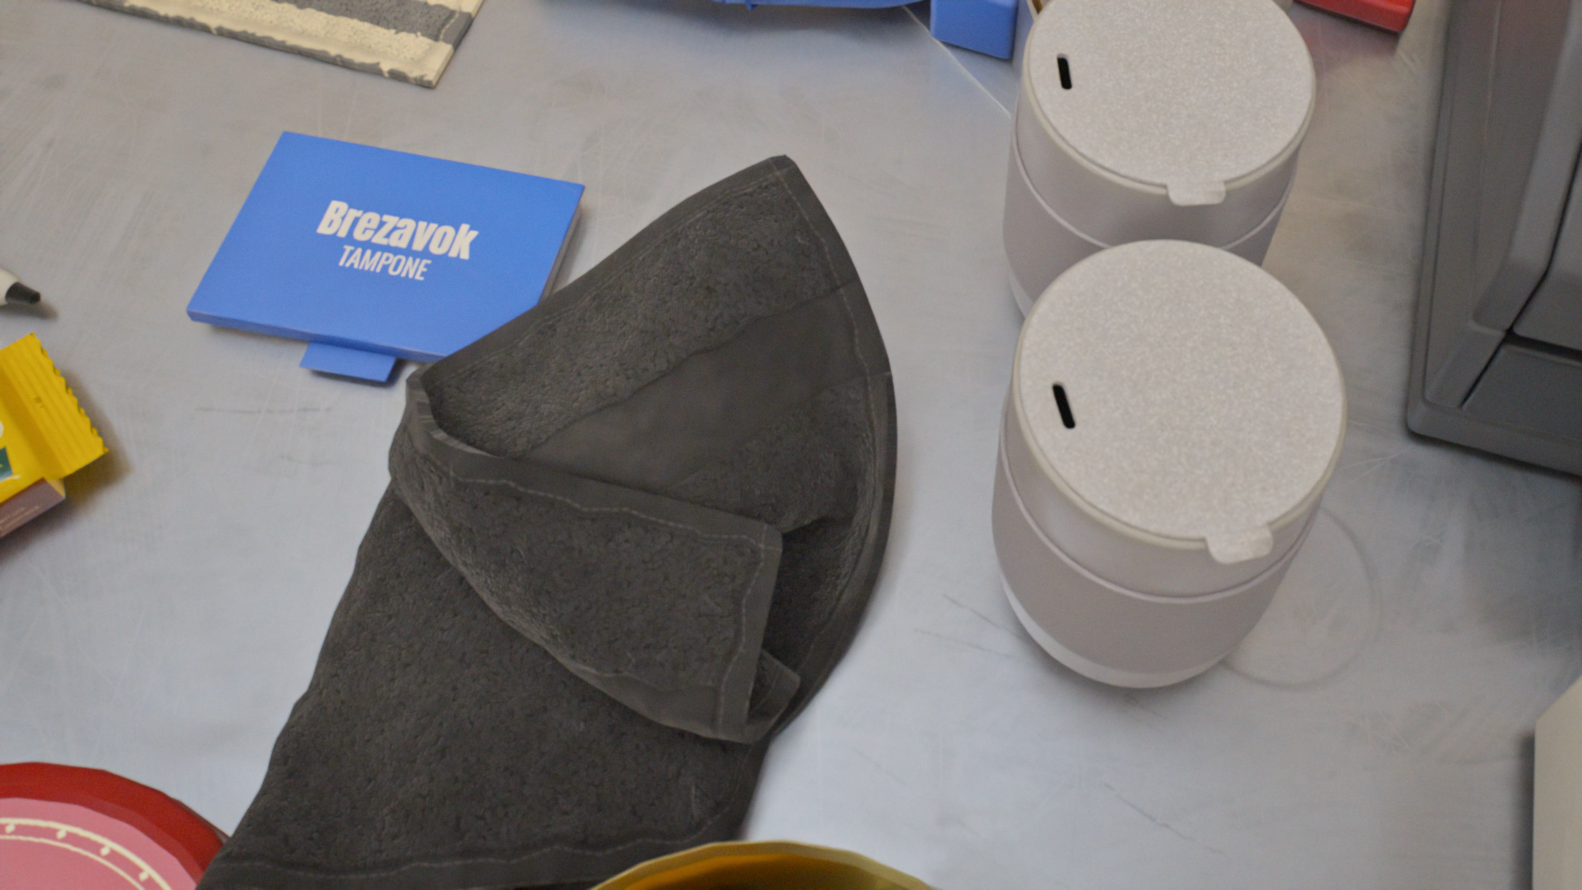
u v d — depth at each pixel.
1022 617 0.534
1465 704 0.548
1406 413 0.603
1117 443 0.445
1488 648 0.558
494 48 0.684
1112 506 0.435
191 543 0.567
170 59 0.677
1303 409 0.452
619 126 0.664
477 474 0.511
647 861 0.456
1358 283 0.632
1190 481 0.440
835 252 0.560
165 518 0.572
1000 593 0.562
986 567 0.567
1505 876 0.521
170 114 0.662
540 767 0.506
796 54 0.686
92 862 0.499
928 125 0.668
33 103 0.664
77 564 0.563
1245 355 0.461
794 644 0.545
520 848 0.493
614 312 0.558
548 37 0.688
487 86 0.673
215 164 0.650
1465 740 0.542
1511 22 0.568
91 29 0.684
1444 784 0.534
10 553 0.565
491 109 0.667
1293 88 0.513
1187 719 0.542
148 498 0.576
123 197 0.641
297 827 0.496
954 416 0.597
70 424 0.575
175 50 0.679
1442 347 0.558
